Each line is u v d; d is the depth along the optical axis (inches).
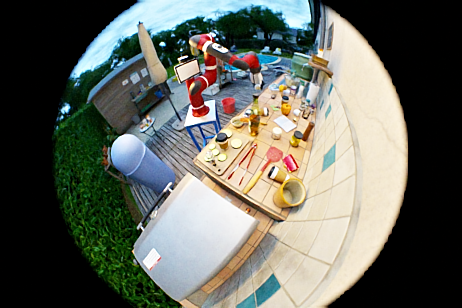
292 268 5.37
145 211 52.97
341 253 2.27
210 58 26.06
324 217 6.94
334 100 14.22
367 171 4.00
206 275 9.52
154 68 42.54
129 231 36.50
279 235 14.50
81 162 24.38
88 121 48.81
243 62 20.09
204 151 26.55
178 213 15.57
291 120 30.31
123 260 14.44
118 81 65.09
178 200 16.83
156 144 82.71
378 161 2.73
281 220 18.91
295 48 374.38
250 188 20.60
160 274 8.61
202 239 13.13
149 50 31.29
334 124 13.02
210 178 30.35
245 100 99.98
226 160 24.55
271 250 12.65
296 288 2.65
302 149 24.44
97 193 29.67
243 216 14.64
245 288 7.48
